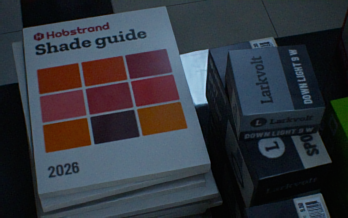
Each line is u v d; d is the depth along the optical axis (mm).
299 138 686
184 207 765
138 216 758
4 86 977
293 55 691
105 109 763
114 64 805
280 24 2452
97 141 736
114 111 762
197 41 2399
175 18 2470
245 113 645
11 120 944
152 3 2519
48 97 774
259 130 671
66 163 719
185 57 1016
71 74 795
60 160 721
